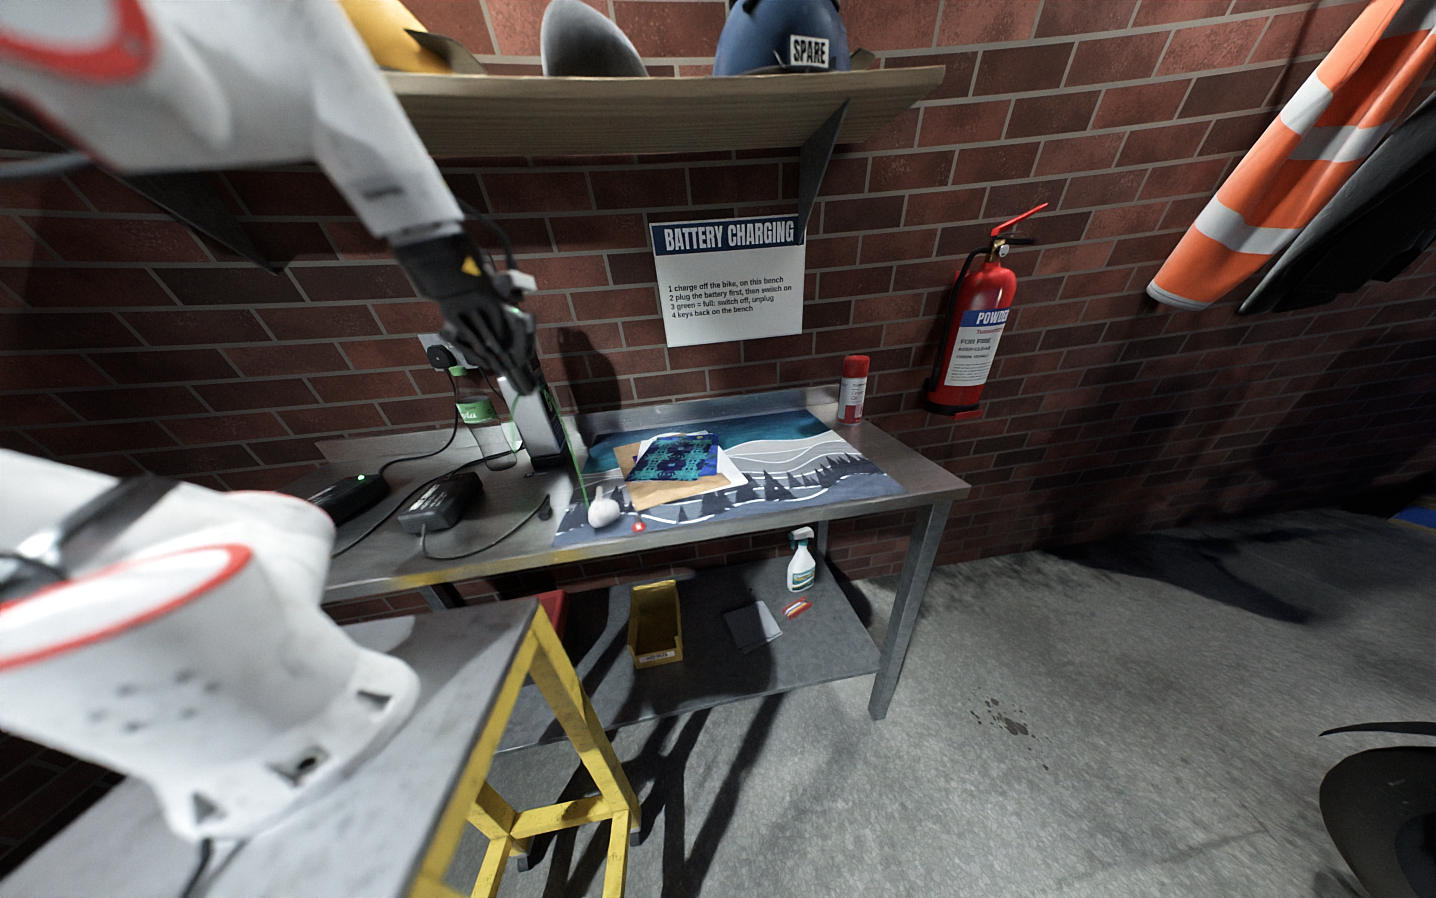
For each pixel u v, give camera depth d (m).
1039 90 0.867
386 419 0.987
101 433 0.914
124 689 0.247
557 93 0.554
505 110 0.585
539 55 0.710
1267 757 1.044
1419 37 0.830
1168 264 1.094
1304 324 1.331
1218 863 0.881
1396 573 1.555
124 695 0.250
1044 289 1.106
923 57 0.802
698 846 0.933
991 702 1.180
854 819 0.956
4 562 0.292
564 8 0.563
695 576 1.402
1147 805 0.962
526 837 0.886
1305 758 1.043
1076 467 1.518
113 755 0.266
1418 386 1.576
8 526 0.290
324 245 0.797
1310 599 1.463
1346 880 0.865
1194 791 0.984
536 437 0.831
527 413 0.800
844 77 0.598
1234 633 1.352
